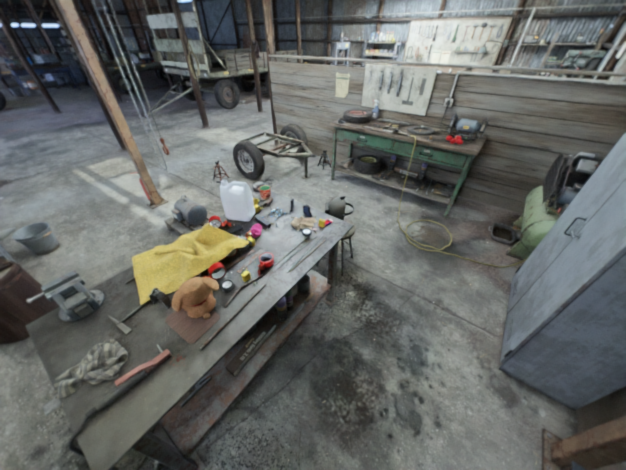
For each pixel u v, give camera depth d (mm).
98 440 772
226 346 1003
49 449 1362
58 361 959
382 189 3620
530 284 1738
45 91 6785
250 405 1521
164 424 1260
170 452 1047
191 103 8125
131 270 1327
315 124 4186
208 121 6451
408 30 7023
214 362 954
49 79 10267
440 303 2091
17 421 1461
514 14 5631
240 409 1504
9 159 4522
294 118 4387
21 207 3267
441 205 3280
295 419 1465
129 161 4438
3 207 3268
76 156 4625
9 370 1682
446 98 2871
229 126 6098
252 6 9515
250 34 6026
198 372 926
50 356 974
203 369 934
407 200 3380
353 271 2374
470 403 1526
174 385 892
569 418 1465
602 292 1108
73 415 823
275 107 4520
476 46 6226
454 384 1609
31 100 8556
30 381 1629
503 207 3122
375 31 7513
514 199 3008
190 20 5856
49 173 4063
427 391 1578
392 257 2521
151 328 1065
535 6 5471
